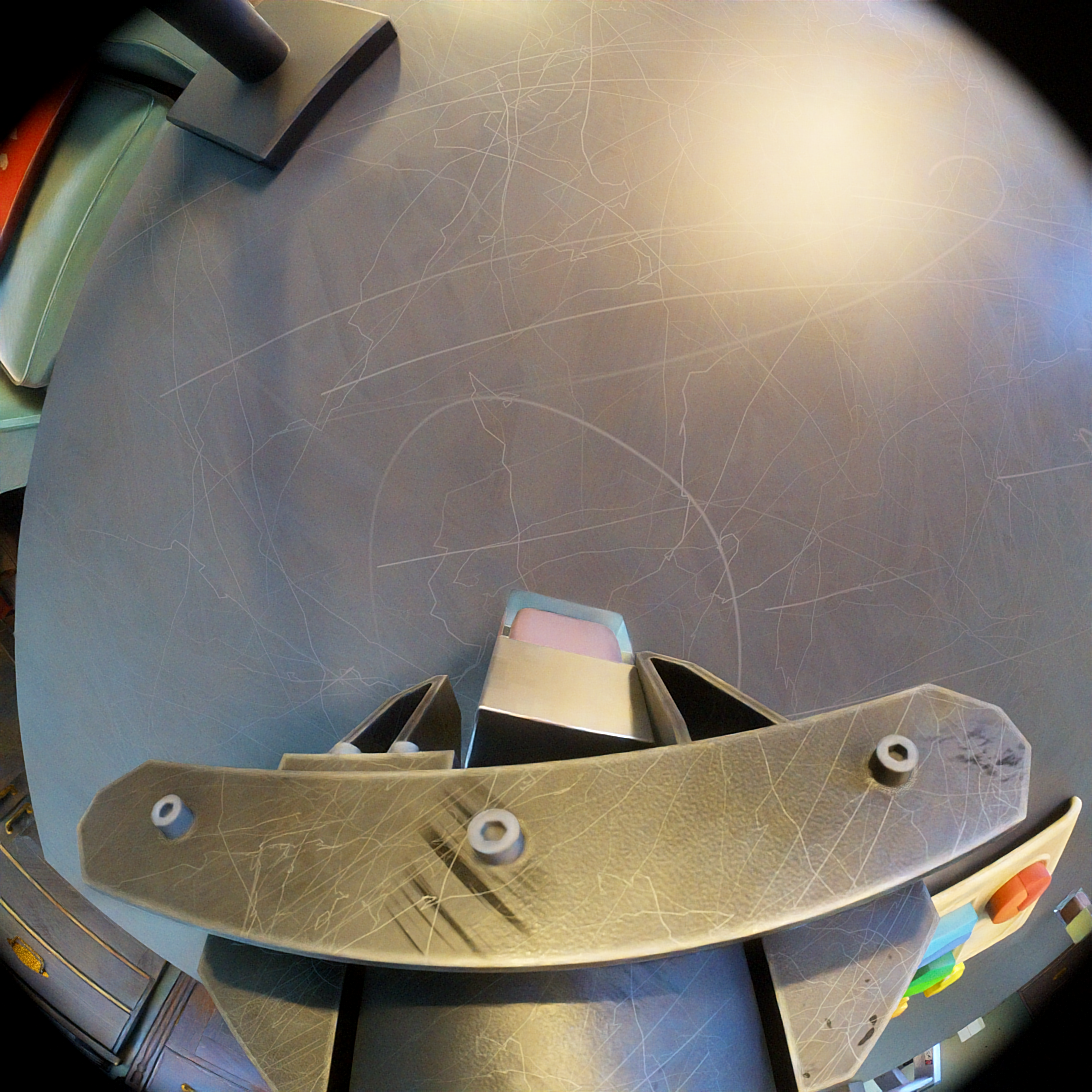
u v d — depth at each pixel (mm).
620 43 91
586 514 134
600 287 116
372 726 97
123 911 254
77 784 196
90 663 163
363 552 140
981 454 122
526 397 126
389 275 117
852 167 99
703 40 89
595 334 120
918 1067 560
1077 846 196
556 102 99
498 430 129
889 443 123
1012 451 120
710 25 86
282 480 135
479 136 104
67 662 165
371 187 109
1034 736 156
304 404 128
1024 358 110
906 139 92
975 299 106
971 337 110
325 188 108
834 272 110
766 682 148
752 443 126
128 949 592
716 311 116
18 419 426
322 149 104
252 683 158
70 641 161
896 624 140
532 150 105
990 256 100
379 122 102
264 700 159
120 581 149
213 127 90
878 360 117
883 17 73
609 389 124
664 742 84
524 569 140
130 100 278
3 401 407
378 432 130
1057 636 140
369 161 106
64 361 123
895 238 104
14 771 666
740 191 105
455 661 150
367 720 97
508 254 114
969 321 109
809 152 99
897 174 97
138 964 581
